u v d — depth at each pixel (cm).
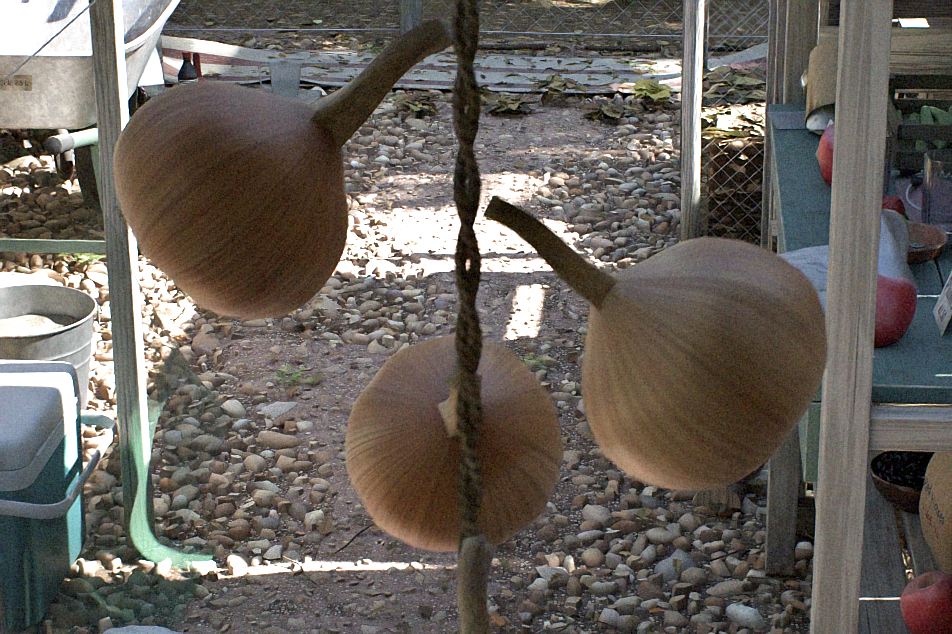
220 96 63.5
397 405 74.0
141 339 389.7
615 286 66.8
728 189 549.2
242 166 62.0
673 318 65.2
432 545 74.7
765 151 526.3
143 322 511.6
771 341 65.0
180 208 62.0
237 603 380.9
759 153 545.3
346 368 482.6
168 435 450.0
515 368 75.2
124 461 394.8
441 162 627.5
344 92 64.5
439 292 529.6
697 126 539.2
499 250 556.3
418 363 74.7
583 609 382.0
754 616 375.5
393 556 397.7
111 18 367.0
